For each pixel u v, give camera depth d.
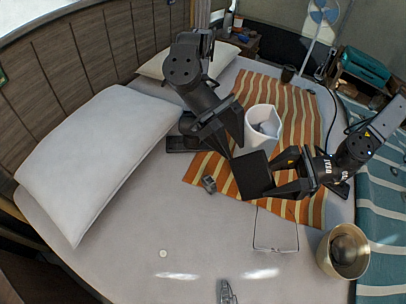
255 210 0.543
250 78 1.011
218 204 0.549
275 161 0.392
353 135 0.277
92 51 0.647
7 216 0.562
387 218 0.517
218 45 0.981
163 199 0.545
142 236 0.472
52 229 0.442
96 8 0.550
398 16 1.098
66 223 0.382
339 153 0.302
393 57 1.474
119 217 0.498
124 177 0.512
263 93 0.925
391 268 0.394
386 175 0.648
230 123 0.390
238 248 0.471
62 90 0.599
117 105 0.599
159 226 0.494
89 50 0.631
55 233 0.437
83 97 0.713
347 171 0.301
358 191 0.574
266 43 2.284
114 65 0.798
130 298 0.368
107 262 0.416
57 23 0.445
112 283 0.384
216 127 0.334
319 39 1.897
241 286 0.407
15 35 0.311
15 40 0.338
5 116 0.411
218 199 0.559
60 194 0.404
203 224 0.508
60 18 0.444
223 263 0.444
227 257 0.454
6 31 0.335
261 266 0.441
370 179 0.622
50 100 0.566
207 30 0.482
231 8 2.004
